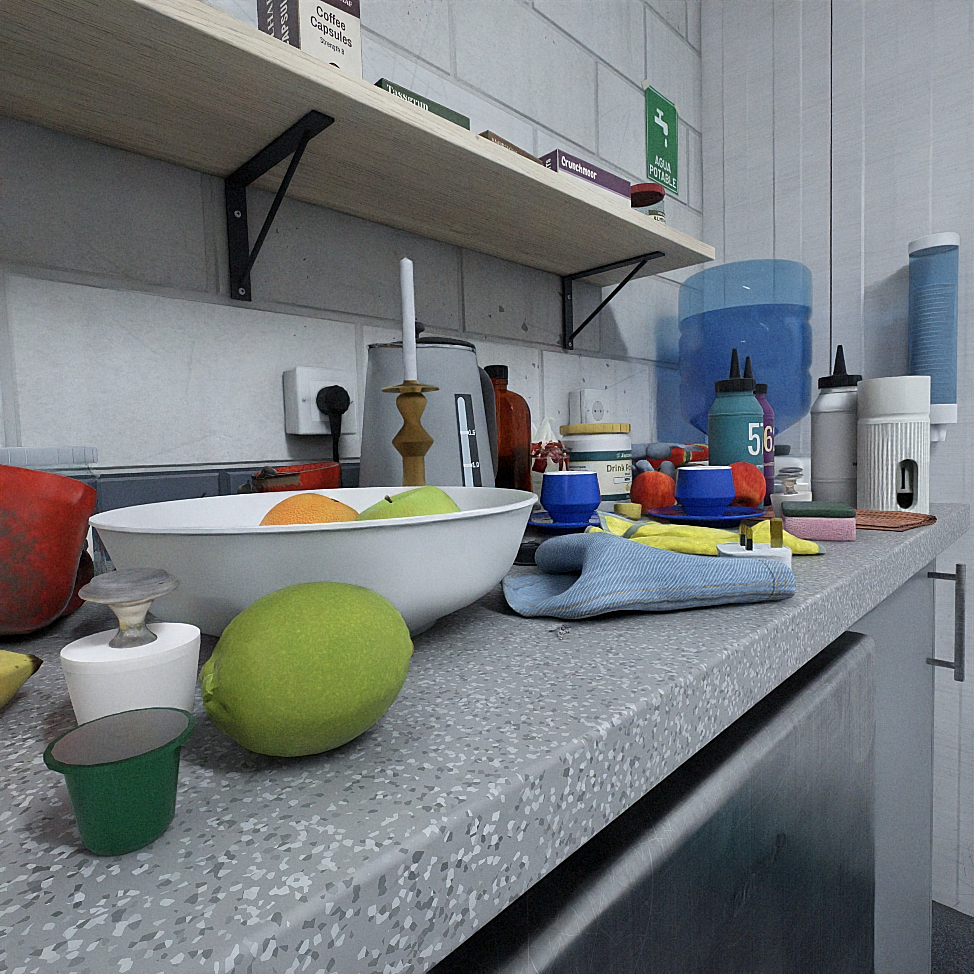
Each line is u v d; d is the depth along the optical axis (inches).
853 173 53.40
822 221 55.37
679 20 58.77
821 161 55.12
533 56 43.81
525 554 21.40
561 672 11.18
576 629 13.77
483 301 40.69
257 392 29.81
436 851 6.69
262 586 10.38
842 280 54.51
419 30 36.48
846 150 53.65
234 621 8.14
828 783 16.94
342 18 25.62
